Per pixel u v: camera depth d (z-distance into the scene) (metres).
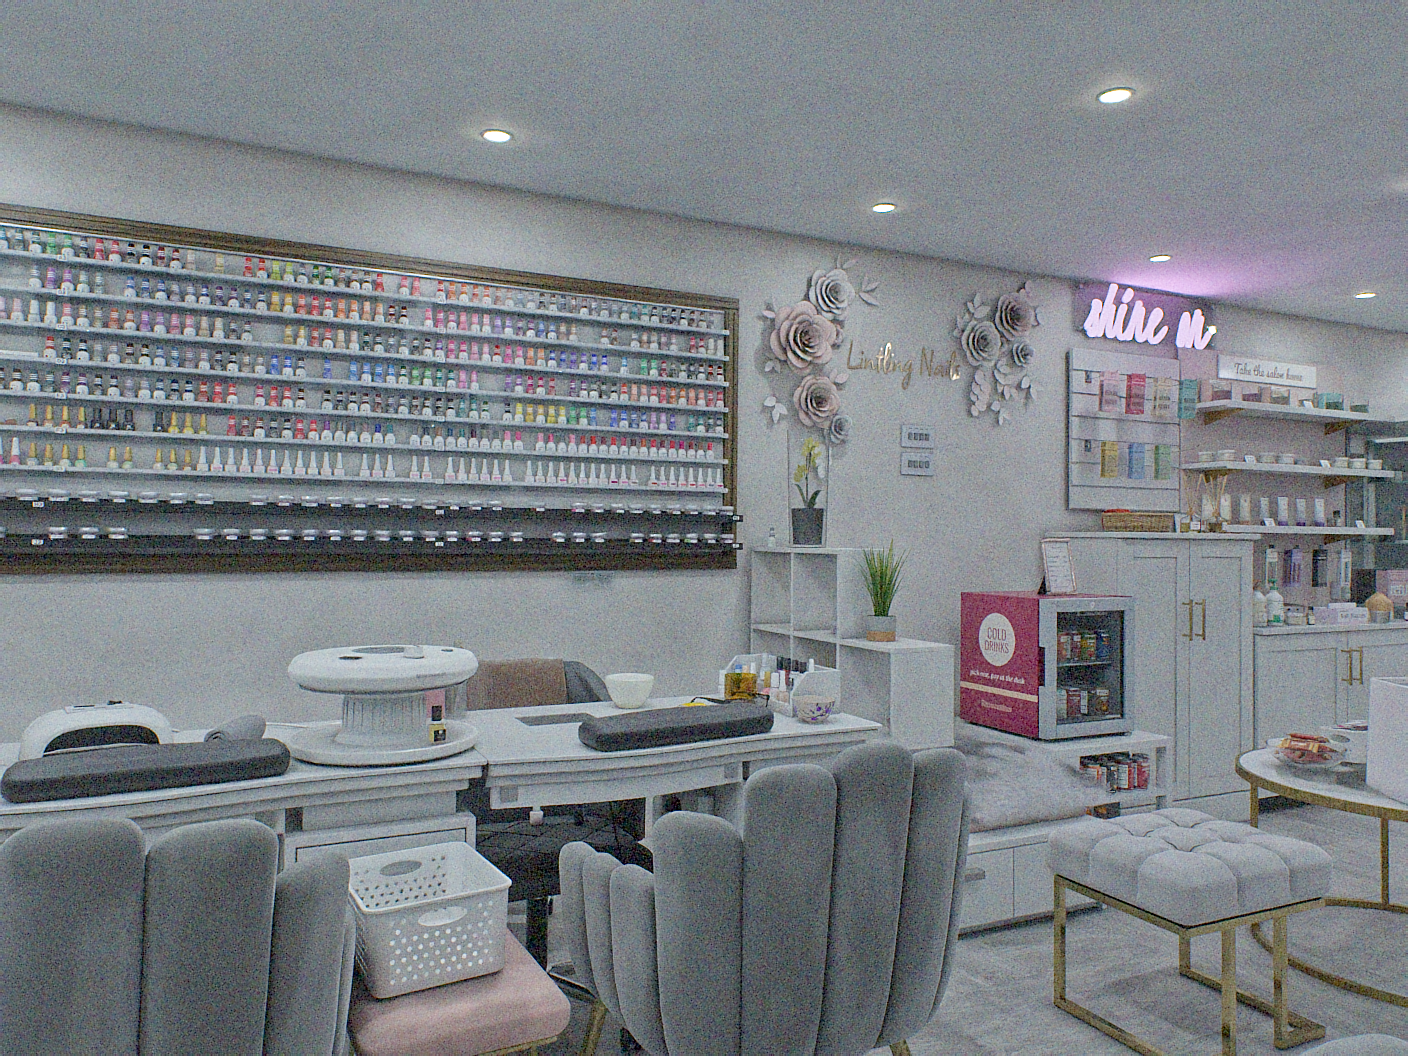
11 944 1.004
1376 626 4.600
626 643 3.467
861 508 3.900
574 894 1.681
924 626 4.029
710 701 2.284
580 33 2.280
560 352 3.339
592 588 3.415
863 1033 1.480
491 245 3.271
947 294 4.092
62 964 1.020
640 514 3.375
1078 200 3.367
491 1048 1.425
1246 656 4.257
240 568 2.916
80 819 1.033
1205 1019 2.474
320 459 3.031
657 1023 1.473
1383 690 2.669
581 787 1.894
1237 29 2.242
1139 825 2.540
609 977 1.572
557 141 2.904
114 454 2.771
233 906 1.100
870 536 3.918
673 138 2.873
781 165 3.072
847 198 3.365
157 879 1.057
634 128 2.805
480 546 3.138
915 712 2.922
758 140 2.881
